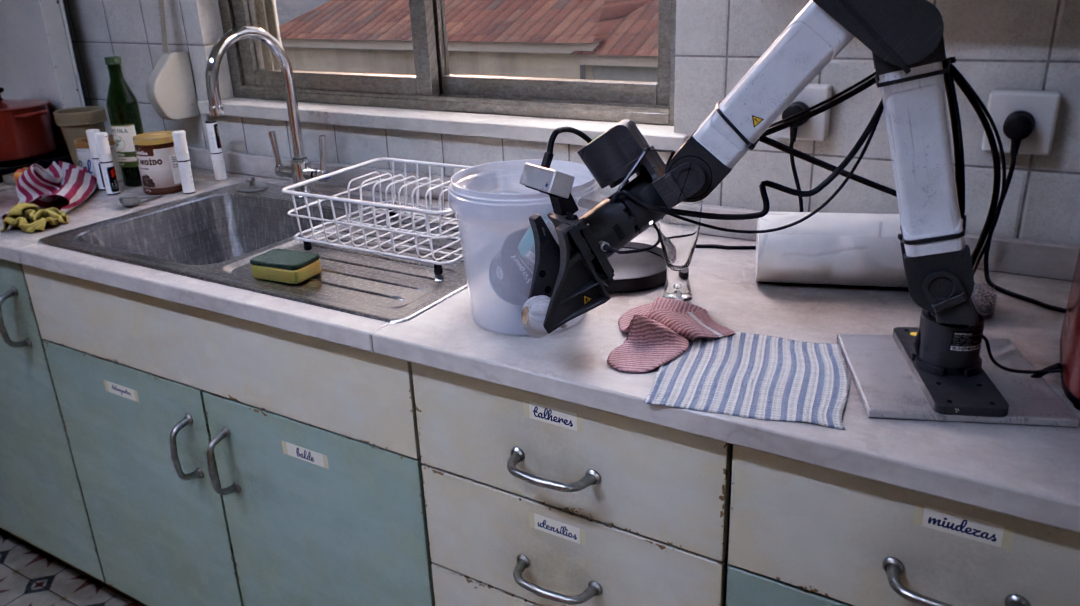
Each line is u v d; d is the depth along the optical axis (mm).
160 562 1726
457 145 1746
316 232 1598
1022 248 1242
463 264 1412
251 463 1441
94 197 1925
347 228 1547
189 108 2103
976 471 797
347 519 1349
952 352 923
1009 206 1254
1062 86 1174
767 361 1023
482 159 1724
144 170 1907
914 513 848
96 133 1897
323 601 1461
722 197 1481
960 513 825
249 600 1590
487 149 1709
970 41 1213
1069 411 873
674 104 1472
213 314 1360
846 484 877
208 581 1648
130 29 2168
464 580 1247
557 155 1628
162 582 1750
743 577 983
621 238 976
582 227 937
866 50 1287
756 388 961
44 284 1609
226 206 1912
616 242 975
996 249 1260
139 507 1698
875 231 1185
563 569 1132
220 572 1613
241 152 2089
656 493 1010
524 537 1152
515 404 1082
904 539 864
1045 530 788
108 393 1617
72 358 1645
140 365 1525
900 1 810
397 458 1238
